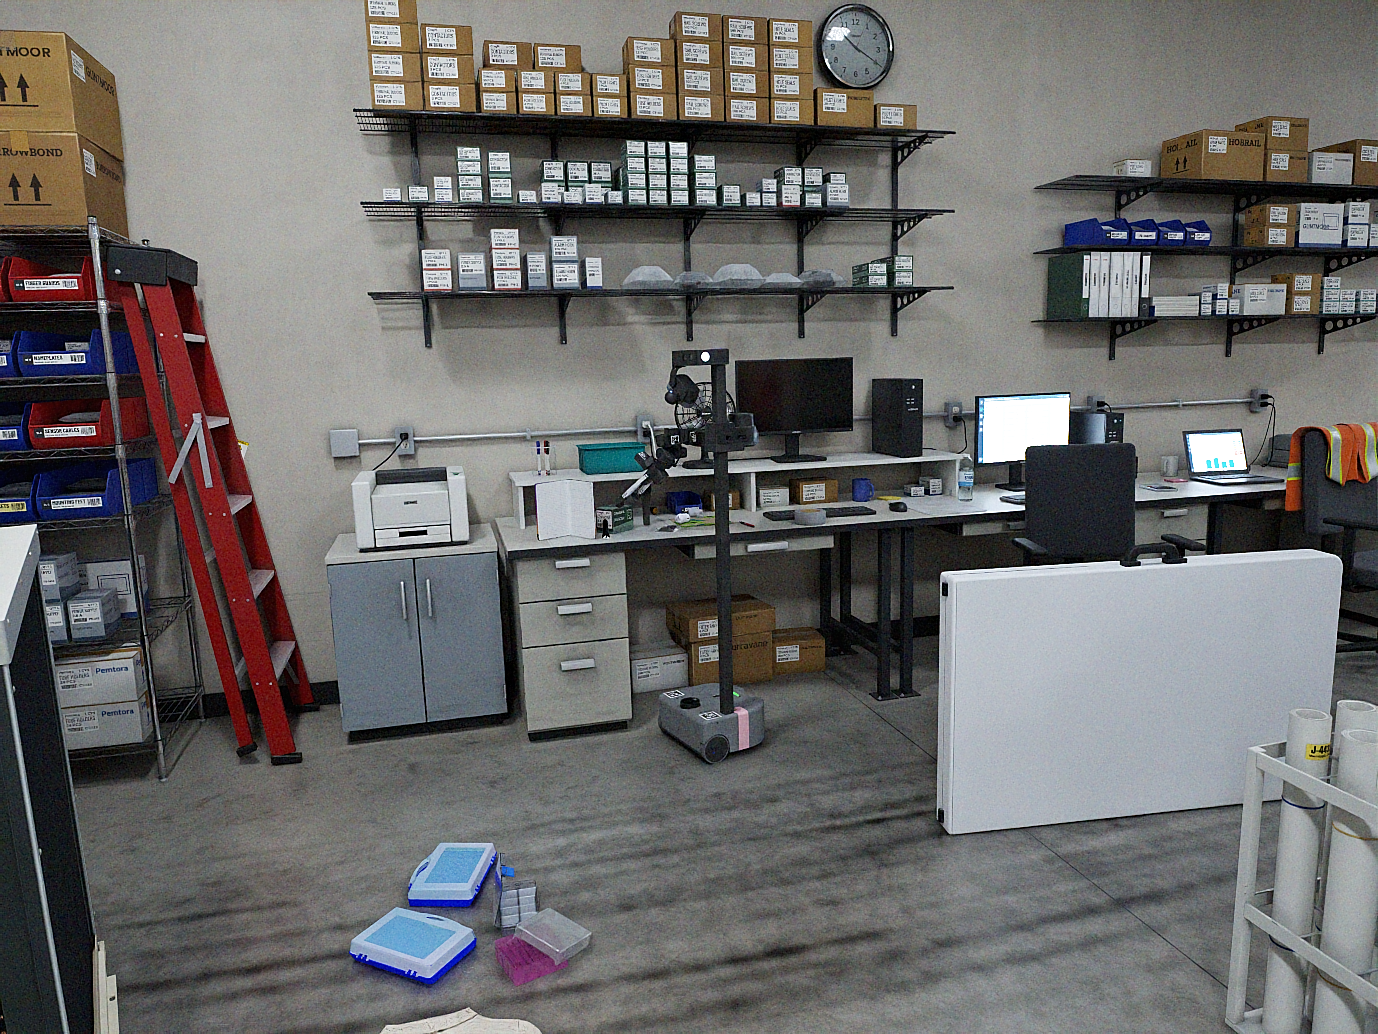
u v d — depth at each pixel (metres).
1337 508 3.967
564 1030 1.962
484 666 3.562
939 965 2.137
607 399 4.057
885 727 3.524
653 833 2.781
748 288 3.811
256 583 3.451
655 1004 2.035
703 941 2.254
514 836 2.786
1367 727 1.720
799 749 3.350
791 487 4.188
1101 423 4.362
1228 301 4.470
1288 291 4.570
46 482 3.069
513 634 3.812
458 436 3.885
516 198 3.833
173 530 3.678
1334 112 4.838
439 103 3.412
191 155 3.500
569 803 2.987
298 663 3.801
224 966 2.201
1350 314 4.656
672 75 3.626
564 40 3.789
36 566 2.064
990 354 4.514
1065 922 2.282
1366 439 3.974
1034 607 2.635
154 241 3.510
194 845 2.776
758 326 4.186
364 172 3.667
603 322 4.002
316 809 2.989
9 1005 1.313
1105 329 4.664
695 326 4.111
